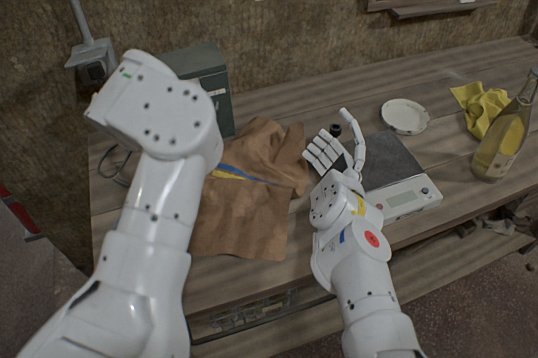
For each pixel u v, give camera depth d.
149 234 0.350
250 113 1.045
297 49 1.069
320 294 1.375
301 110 1.046
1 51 0.770
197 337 1.279
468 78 1.136
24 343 1.454
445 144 0.946
